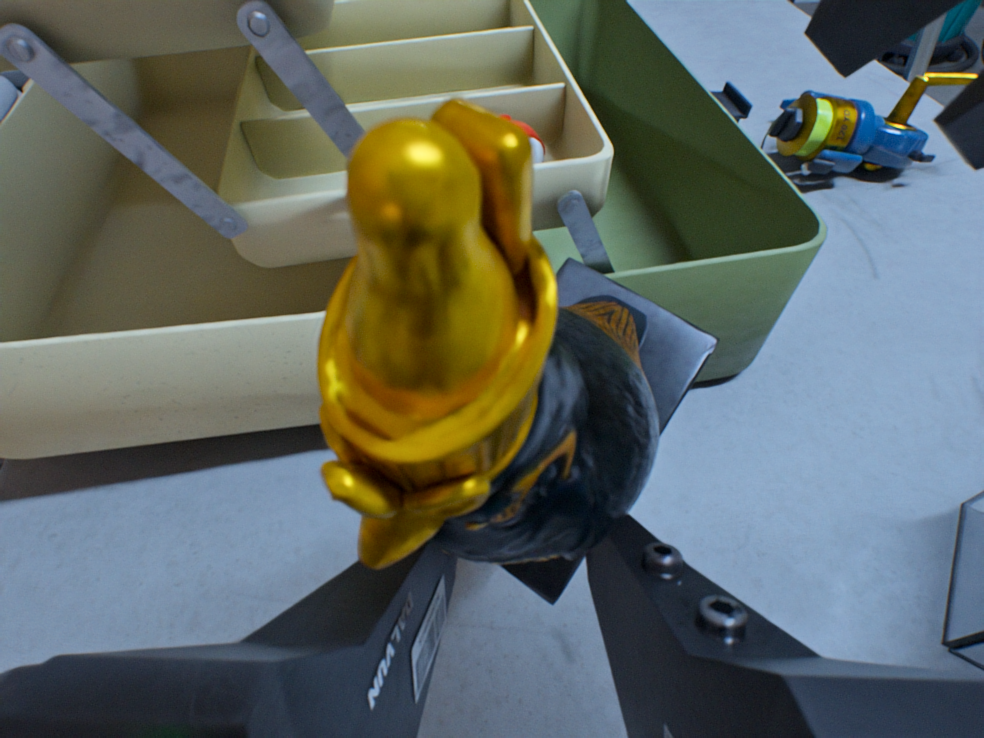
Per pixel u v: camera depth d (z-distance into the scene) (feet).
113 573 0.841
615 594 0.306
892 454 0.916
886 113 1.582
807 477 0.896
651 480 0.903
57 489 0.933
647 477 0.279
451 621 0.781
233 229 0.609
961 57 6.771
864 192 1.358
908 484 0.882
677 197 1.222
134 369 0.720
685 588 0.259
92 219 1.202
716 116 1.017
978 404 0.970
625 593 0.288
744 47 1.881
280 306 1.076
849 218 1.298
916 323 1.090
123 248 1.167
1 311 0.912
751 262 0.759
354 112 0.760
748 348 0.932
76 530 0.886
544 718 0.705
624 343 0.368
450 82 0.956
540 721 0.703
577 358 0.260
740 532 0.844
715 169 1.049
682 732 0.223
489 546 0.245
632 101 1.384
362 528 0.205
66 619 0.802
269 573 0.832
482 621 0.779
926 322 1.091
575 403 0.216
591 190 0.675
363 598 0.256
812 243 0.762
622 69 1.415
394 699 0.264
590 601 0.790
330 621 0.239
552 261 1.229
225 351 0.722
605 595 0.327
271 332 0.709
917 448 0.921
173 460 0.960
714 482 0.897
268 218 0.630
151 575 0.837
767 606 0.777
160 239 1.190
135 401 0.772
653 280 0.754
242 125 0.748
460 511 0.166
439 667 0.745
